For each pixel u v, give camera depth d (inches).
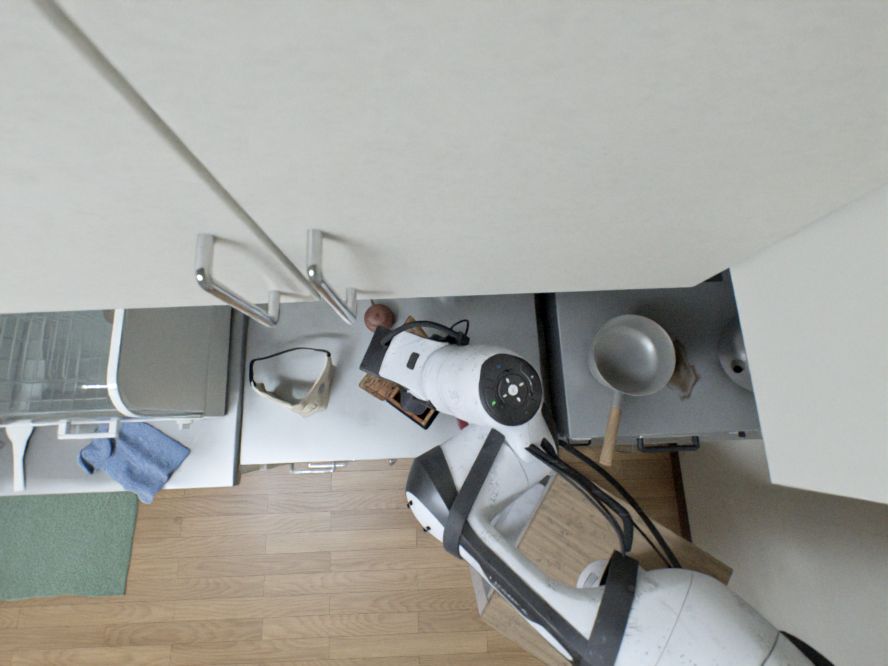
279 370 43.03
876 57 6.21
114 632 65.97
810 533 44.97
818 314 11.83
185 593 67.11
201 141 7.42
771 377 13.57
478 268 14.07
